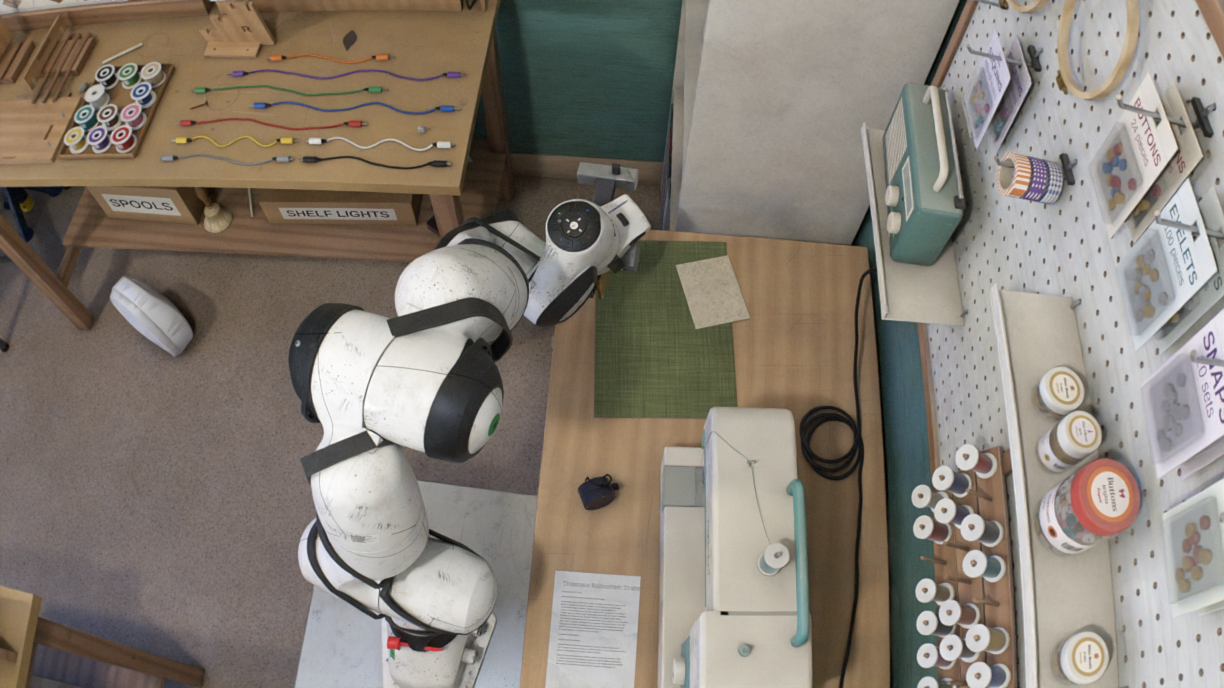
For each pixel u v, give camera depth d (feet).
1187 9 1.789
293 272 7.718
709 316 4.766
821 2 3.666
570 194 8.131
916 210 3.167
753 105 4.332
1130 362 2.109
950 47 3.532
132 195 6.759
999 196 3.067
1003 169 2.603
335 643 4.312
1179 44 1.842
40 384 7.161
